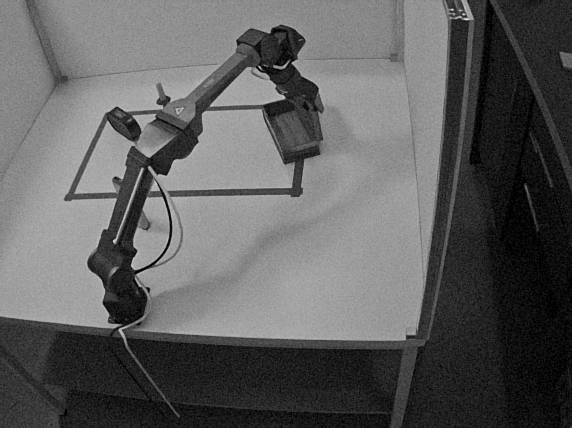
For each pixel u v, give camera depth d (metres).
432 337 1.824
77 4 1.590
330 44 1.645
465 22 0.538
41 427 1.744
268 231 1.265
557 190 1.267
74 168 1.499
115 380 1.603
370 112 1.494
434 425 1.617
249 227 1.280
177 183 1.403
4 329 2.040
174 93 1.665
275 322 1.110
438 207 0.759
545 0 1.580
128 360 1.646
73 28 1.662
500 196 1.881
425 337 1.033
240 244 1.251
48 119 1.683
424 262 1.119
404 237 1.208
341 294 1.134
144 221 1.288
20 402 1.815
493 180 1.982
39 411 1.787
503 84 1.735
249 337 1.095
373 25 1.574
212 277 1.200
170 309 1.158
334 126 1.472
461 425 1.601
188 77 1.713
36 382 1.605
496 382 1.676
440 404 1.661
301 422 1.688
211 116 1.564
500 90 1.784
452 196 0.739
